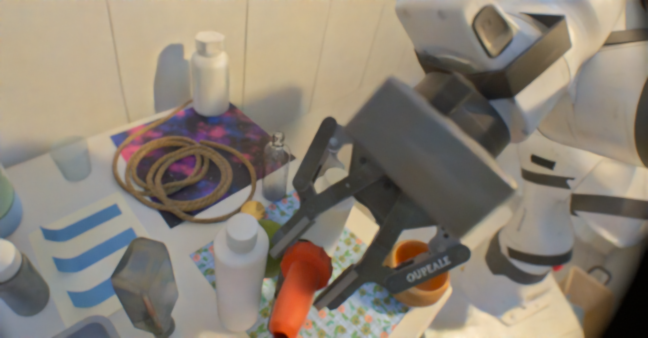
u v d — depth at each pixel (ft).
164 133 2.032
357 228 1.671
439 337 1.852
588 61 0.718
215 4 2.235
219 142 2.035
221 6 2.277
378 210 0.711
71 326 1.036
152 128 2.054
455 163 0.402
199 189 1.723
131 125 2.063
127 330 1.143
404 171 0.432
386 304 1.360
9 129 1.688
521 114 0.621
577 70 0.707
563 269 4.763
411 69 5.413
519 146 1.729
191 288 1.316
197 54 2.020
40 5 1.506
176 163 1.847
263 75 2.958
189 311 1.241
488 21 0.561
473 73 0.617
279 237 0.760
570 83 0.649
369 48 4.051
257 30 2.626
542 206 1.626
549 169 1.552
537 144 1.615
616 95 0.625
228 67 2.087
